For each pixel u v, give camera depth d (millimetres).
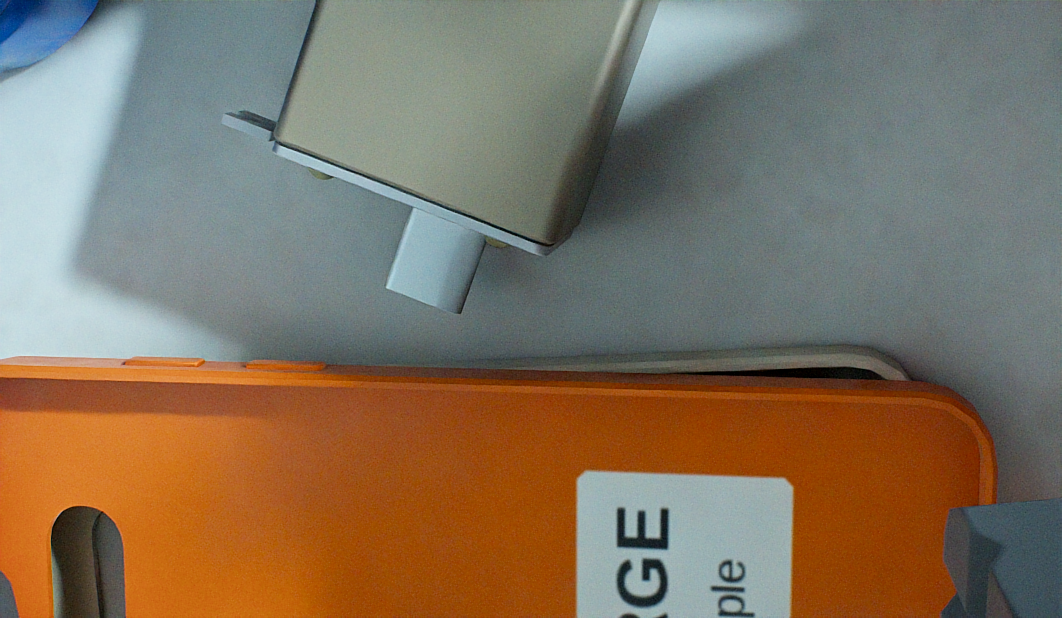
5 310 302
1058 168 272
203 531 289
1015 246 274
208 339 297
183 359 282
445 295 272
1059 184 272
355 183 258
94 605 305
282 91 289
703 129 279
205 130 292
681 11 277
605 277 285
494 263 287
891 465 270
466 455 280
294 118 258
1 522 294
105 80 293
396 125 256
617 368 276
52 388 289
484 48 252
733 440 273
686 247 282
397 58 254
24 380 290
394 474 282
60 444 291
